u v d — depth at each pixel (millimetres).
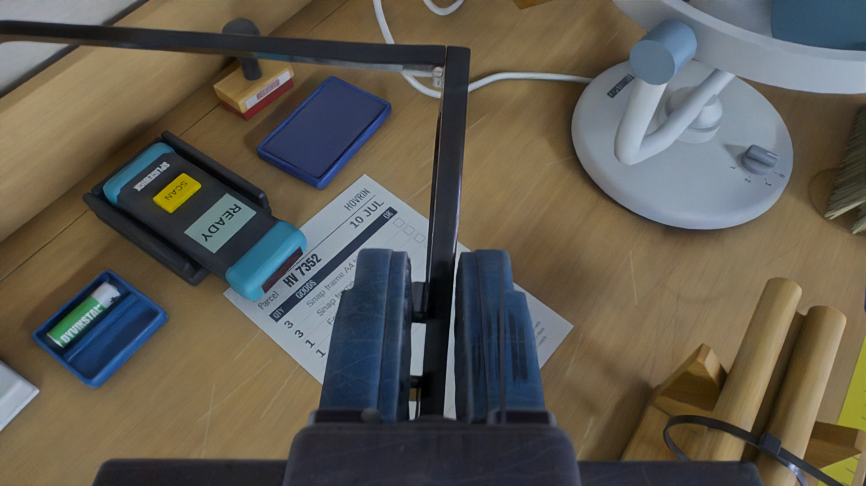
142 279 449
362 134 515
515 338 113
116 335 421
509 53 592
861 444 308
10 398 380
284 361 418
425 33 605
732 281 462
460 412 117
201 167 483
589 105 528
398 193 498
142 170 458
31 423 391
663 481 86
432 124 540
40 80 431
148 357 417
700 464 88
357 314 117
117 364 407
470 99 558
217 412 398
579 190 505
